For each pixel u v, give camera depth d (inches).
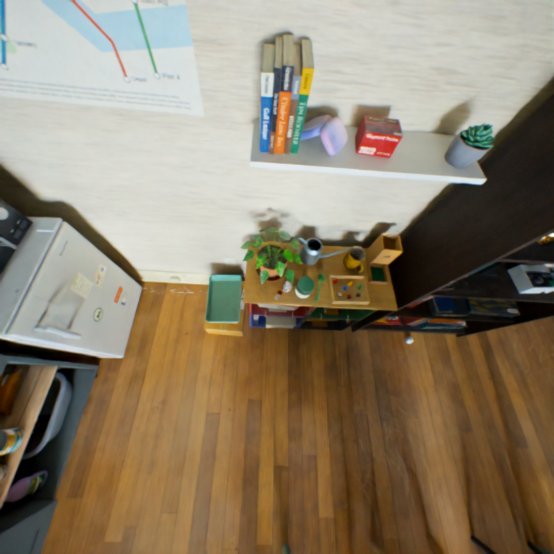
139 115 27.52
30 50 22.27
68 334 38.42
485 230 28.71
